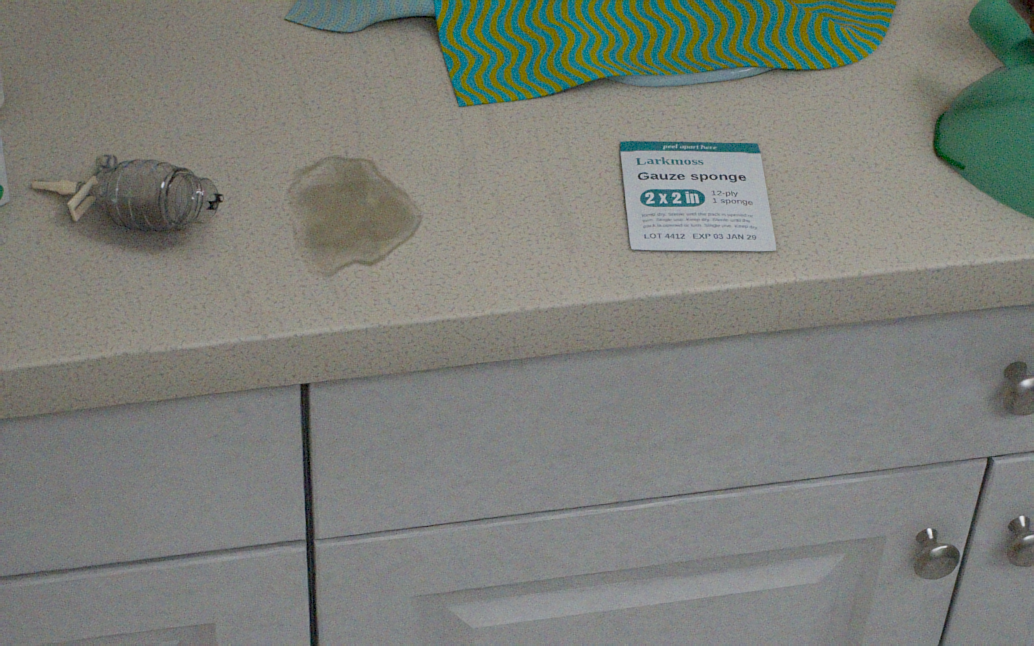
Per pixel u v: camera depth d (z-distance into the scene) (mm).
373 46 1389
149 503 1334
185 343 1215
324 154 1321
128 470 1311
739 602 1522
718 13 1412
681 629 1530
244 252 1263
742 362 1357
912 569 1536
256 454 1324
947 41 1431
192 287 1243
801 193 1325
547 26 1395
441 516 1397
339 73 1370
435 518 1397
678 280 1271
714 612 1524
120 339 1214
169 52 1374
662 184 1317
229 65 1369
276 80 1362
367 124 1340
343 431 1326
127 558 1363
